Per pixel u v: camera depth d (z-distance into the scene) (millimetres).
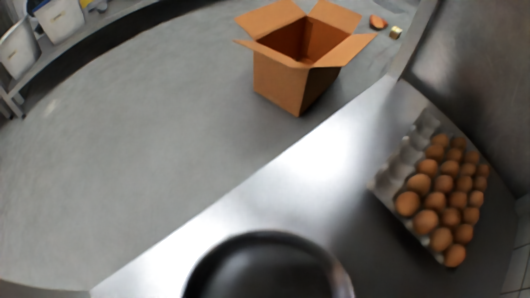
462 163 363
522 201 300
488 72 333
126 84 749
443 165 347
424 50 468
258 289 259
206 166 580
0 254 263
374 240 305
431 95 526
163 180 547
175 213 503
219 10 1124
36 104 688
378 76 852
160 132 631
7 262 266
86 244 416
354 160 384
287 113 696
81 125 629
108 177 534
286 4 672
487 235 294
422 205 309
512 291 184
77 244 409
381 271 277
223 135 637
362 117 443
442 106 510
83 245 412
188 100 707
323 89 741
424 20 361
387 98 485
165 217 494
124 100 700
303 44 813
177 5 1197
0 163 472
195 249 287
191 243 291
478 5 261
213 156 598
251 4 1186
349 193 349
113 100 700
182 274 264
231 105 702
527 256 204
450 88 459
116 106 683
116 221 469
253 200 335
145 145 602
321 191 349
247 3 1195
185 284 202
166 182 545
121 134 618
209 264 258
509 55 255
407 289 257
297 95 616
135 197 512
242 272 271
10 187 432
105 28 1080
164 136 624
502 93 319
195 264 216
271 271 274
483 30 288
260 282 265
